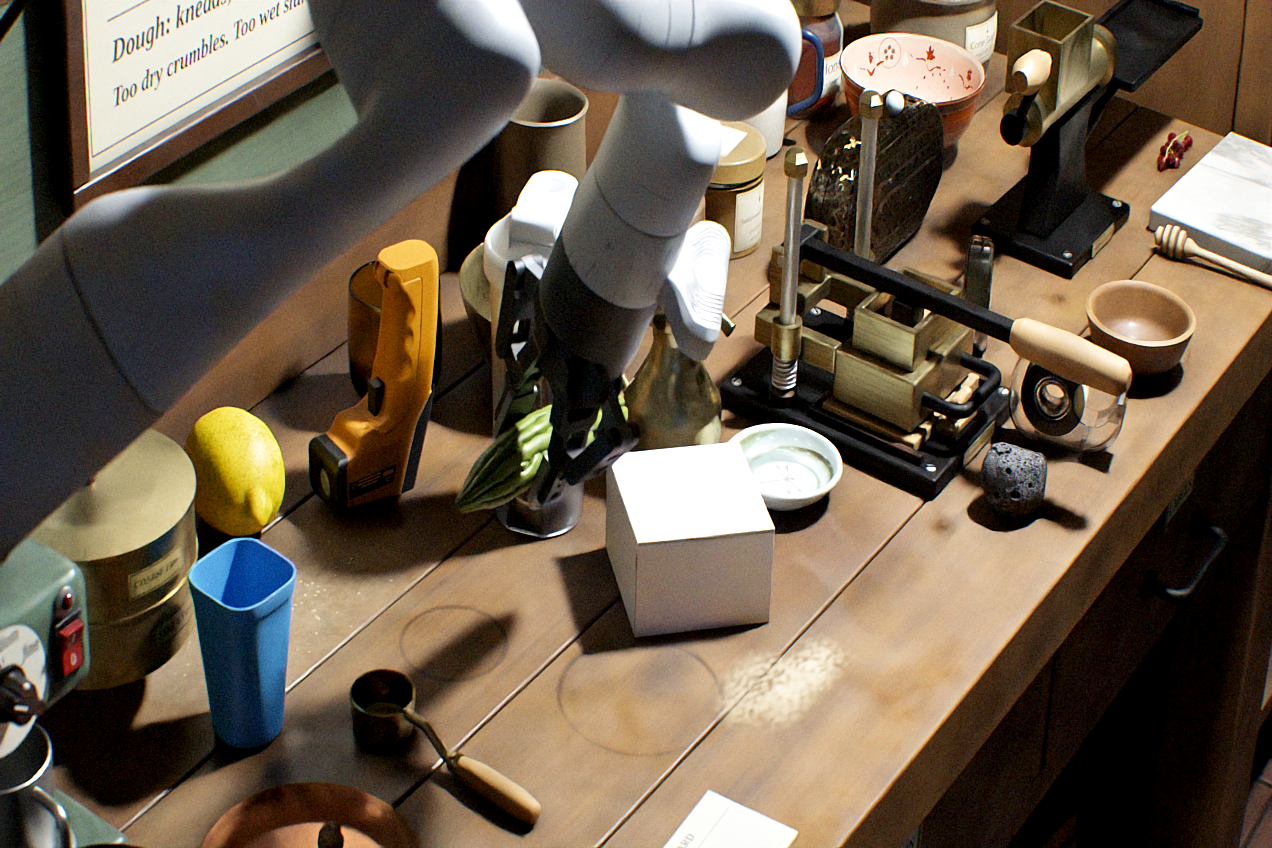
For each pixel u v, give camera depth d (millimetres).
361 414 1913
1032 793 2069
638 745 1710
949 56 2462
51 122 1779
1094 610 2081
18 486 1202
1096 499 1973
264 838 1611
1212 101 2564
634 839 1633
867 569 1885
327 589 1836
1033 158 2285
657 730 1724
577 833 1635
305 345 2065
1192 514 2270
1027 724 2001
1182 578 2306
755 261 2257
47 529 1634
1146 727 2854
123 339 1187
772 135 2406
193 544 1694
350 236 1211
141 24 1820
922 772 1733
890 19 2525
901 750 1716
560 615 1824
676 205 1529
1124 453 2029
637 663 1783
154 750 1680
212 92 1908
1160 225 2331
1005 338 1961
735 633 1815
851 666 1789
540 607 1830
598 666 1778
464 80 1173
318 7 1201
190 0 1860
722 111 1460
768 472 1968
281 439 1992
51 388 1188
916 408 1982
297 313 2045
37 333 1188
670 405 1921
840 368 2007
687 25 1384
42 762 1541
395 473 1920
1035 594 1868
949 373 2024
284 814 1625
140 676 1672
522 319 1681
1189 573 2323
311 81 1996
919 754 1720
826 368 2018
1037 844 2592
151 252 1184
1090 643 2094
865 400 2002
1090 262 2286
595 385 1617
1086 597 1956
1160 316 2156
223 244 1183
